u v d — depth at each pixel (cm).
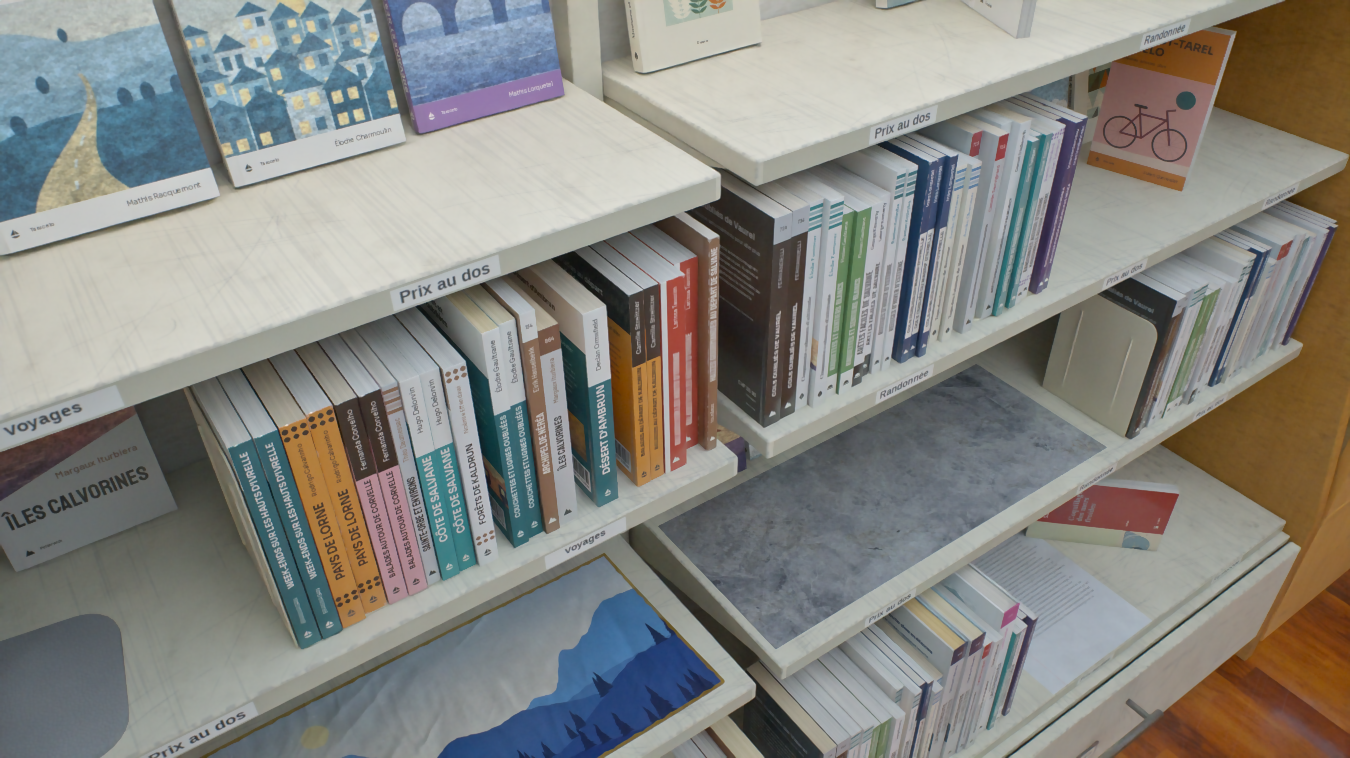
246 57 71.9
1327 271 141.8
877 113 83.9
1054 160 98.6
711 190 76.2
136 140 69.2
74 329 61.2
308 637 73.8
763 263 83.2
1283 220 137.7
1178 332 124.9
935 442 132.3
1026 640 124.6
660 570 123.6
